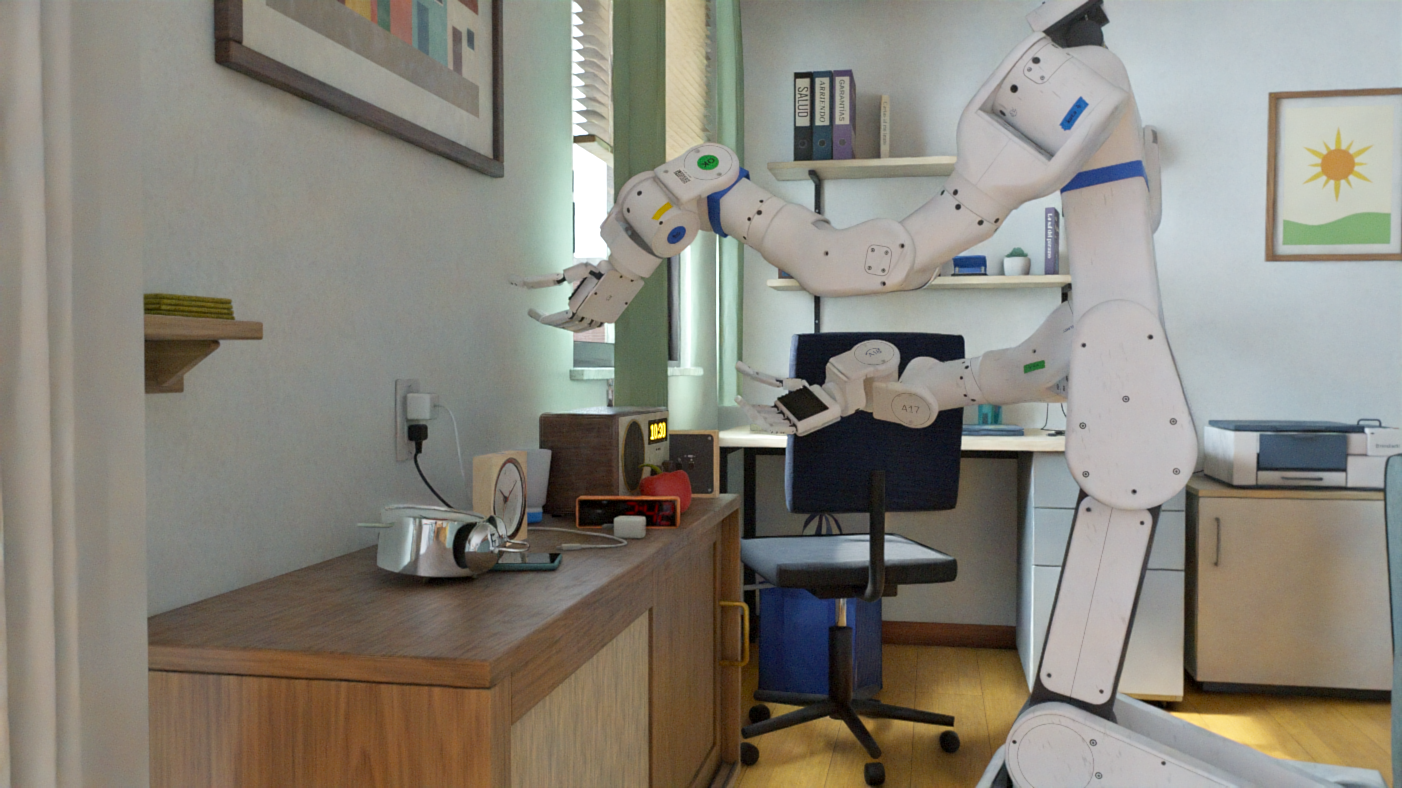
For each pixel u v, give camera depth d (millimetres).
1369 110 3660
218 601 1167
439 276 1782
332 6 1437
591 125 2429
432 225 1756
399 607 1138
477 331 1931
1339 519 3288
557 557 1379
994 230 1398
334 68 1442
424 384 1731
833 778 2694
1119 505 1462
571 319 1612
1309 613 3311
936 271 1491
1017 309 3893
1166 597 3190
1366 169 3666
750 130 4048
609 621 1312
